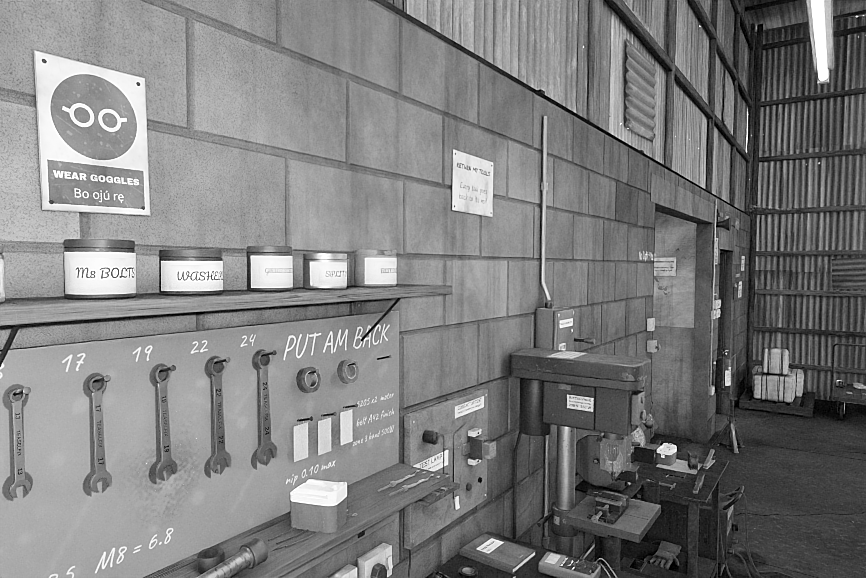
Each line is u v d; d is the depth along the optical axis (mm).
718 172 6748
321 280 1305
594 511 2145
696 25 5560
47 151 969
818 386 8314
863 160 7933
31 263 958
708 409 6223
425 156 1854
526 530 2571
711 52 6041
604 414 2128
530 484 2577
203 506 1214
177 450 1162
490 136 2193
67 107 992
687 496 2822
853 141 8004
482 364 2194
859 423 7056
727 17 6928
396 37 1718
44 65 962
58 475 985
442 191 1940
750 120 8548
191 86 1188
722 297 7407
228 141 1263
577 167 2939
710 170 6084
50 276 982
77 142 1006
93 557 1037
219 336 1233
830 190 8159
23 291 950
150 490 1119
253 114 1309
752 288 8673
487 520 2263
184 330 1185
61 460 989
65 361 989
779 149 8482
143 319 1115
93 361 1026
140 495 1103
